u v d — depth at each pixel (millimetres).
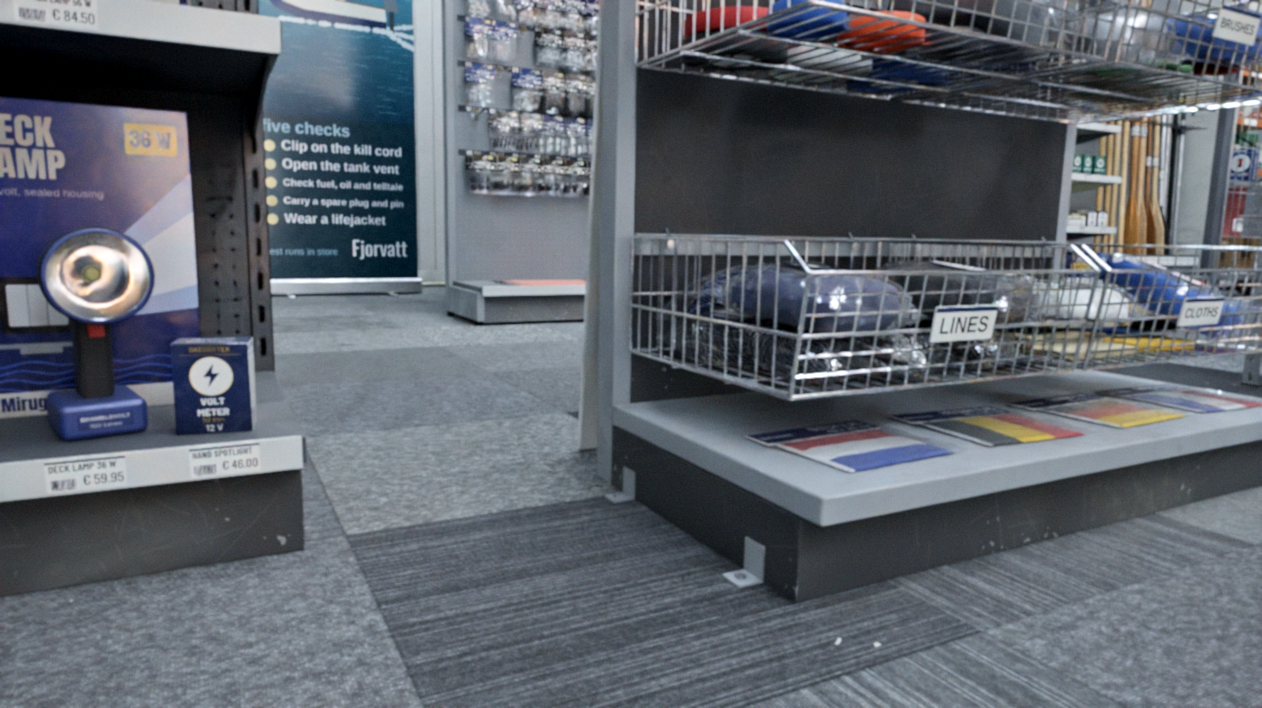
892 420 1091
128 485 792
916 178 1373
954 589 846
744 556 876
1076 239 5243
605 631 742
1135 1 5188
